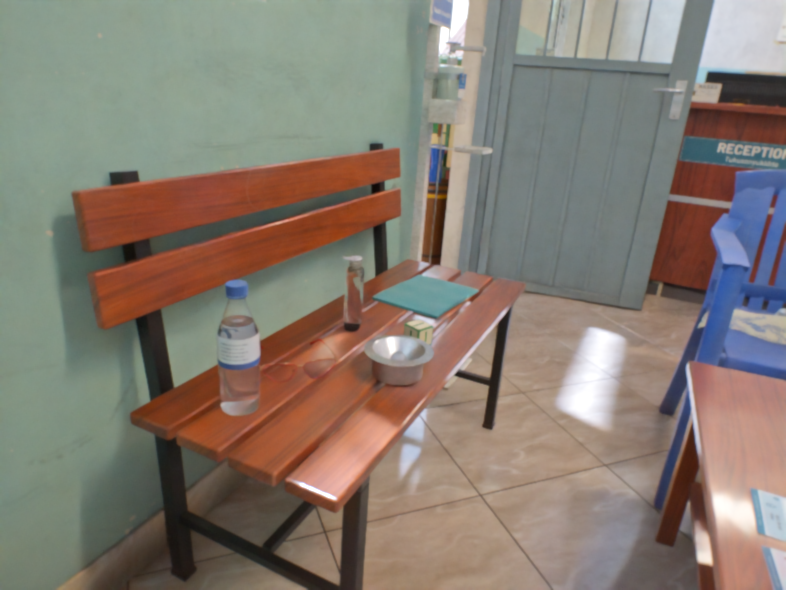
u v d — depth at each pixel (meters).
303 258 1.418
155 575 1.093
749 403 1.015
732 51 4.212
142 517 1.091
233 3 1.021
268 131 1.189
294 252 1.231
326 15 1.286
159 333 0.930
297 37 1.208
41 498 0.877
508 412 1.758
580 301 2.793
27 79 0.725
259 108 1.147
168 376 0.957
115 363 0.954
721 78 2.753
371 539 1.222
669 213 2.798
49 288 0.816
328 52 1.324
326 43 1.309
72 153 0.803
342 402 0.927
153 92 0.906
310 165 1.248
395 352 1.021
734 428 0.930
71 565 0.957
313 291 1.497
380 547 1.203
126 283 0.847
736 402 1.015
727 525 0.708
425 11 1.748
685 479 1.197
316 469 0.761
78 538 0.959
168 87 0.931
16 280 0.769
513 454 1.552
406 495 1.364
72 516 0.938
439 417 1.704
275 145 1.220
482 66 2.648
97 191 0.785
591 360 2.156
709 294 1.589
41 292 0.806
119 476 1.015
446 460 1.506
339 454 0.795
